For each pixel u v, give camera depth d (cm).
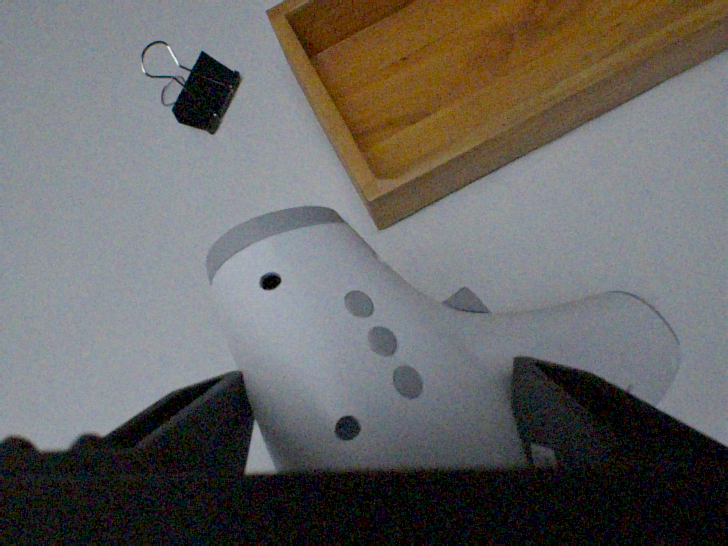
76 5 36.1
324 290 9.5
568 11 27.0
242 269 9.7
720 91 25.2
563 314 14.0
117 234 29.8
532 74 26.3
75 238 30.3
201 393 9.0
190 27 33.4
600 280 23.7
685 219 23.8
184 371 26.5
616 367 13.0
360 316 9.5
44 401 27.6
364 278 10.2
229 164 29.7
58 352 28.3
